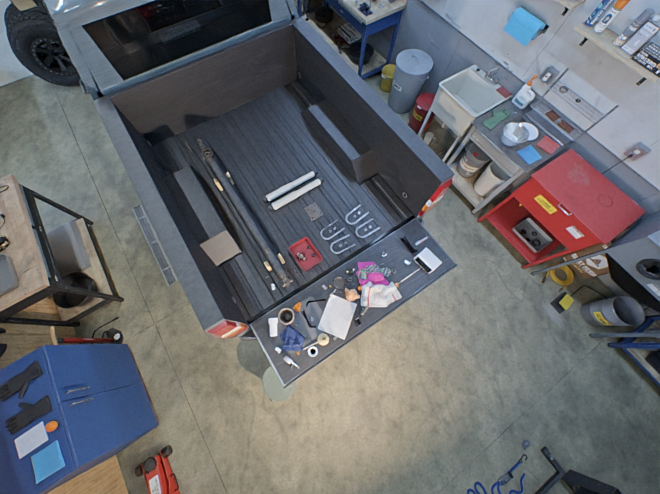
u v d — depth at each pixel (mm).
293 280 2021
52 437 1658
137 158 1768
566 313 2829
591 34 1919
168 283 2908
